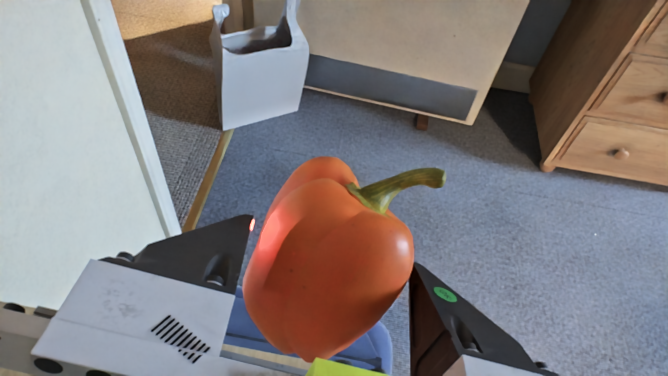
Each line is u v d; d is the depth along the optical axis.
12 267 0.599
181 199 1.439
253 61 1.398
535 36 1.706
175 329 0.124
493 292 1.326
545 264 1.397
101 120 0.749
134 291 0.128
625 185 1.618
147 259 0.143
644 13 1.130
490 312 1.288
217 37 1.353
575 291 1.348
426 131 1.706
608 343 1.259
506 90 1.886
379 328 0.991
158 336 0.121
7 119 0.545
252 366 0.122
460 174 1.591
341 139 1.648
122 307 0.123
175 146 1.569
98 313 0.120
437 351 0.166
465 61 1.533
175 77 1.781
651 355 1.248
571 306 1.318
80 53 0.662
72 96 0.661
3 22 0.513
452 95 1.647
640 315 1.318
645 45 1.173
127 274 0.131
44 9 0.574
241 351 0.427
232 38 1.449
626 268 1.410
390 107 1.771
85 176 0.731
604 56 1.282
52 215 0.664
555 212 1.521
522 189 1.571
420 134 1.694
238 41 1.467
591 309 1.317
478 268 1.370
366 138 1.661
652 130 1.372
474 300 1.306
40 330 0.122
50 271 0.683
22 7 0.537
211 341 0.124
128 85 0.787
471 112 1.685
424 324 0.181
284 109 1.677
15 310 0.125
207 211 1.419
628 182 1.628
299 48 1.442
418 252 1.388
